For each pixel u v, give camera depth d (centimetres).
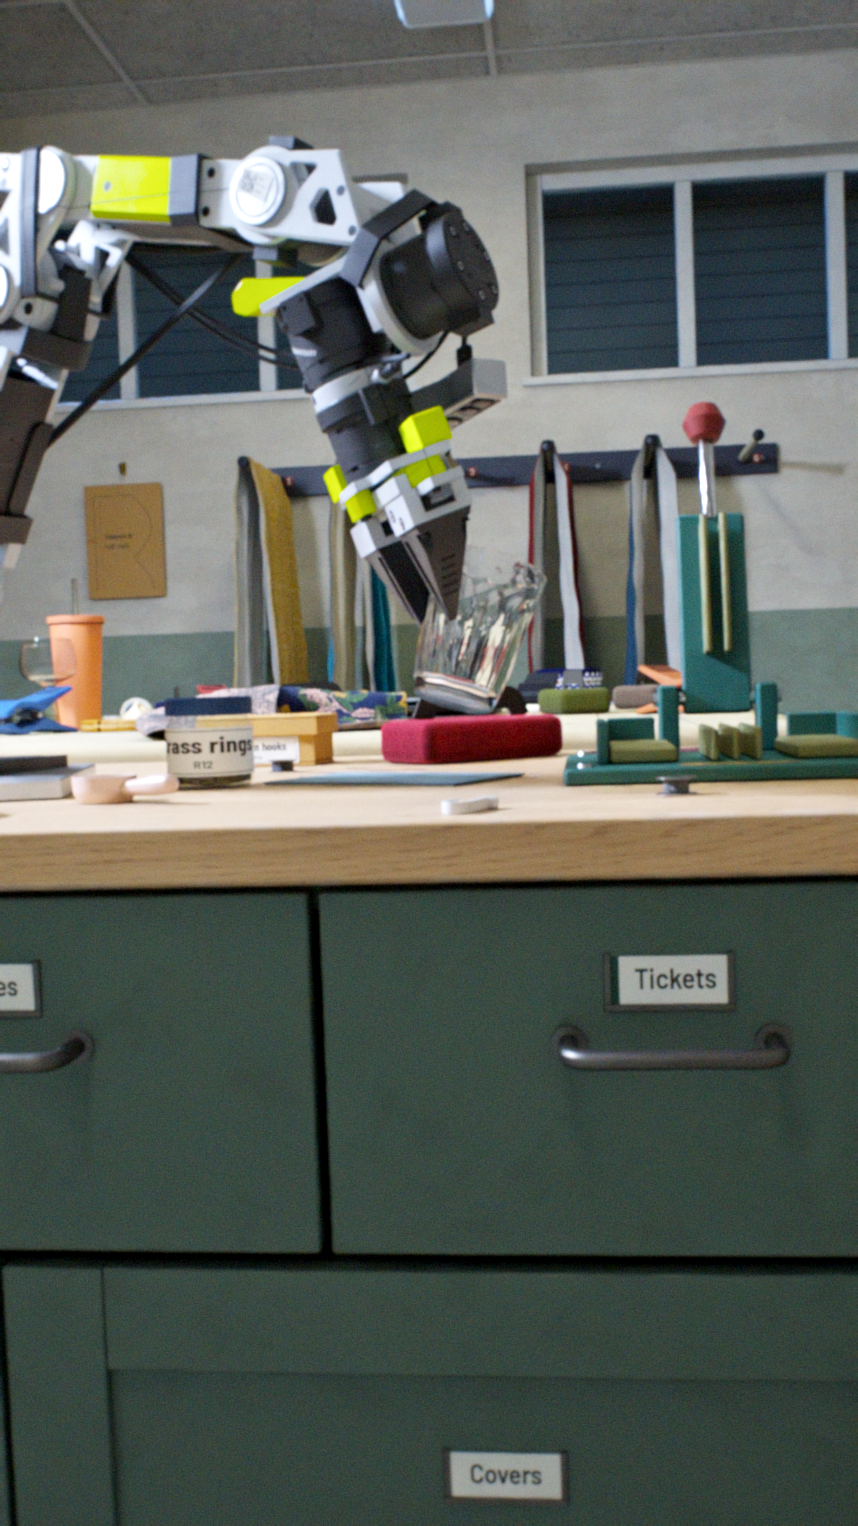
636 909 77.7
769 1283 78.1
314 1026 80.7
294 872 78.6
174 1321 81.9
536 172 498.5
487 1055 79.1
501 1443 81.0
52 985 81.5
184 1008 80.8
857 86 476.8
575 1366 79.6
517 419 495.1
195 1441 82.9
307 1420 82.1
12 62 463.6
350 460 90.0
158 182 92.7
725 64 481.0
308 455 503.5
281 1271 81.1
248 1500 82.8
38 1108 82.0
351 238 85.6
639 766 98.1
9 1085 82.1
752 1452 79.5
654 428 490.4
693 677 113.6
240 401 503.0
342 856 78.3
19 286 99.2
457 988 79.0
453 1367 80.3
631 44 466.9
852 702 488.5
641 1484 80.2
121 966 81.0
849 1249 77.6
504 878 77.6
